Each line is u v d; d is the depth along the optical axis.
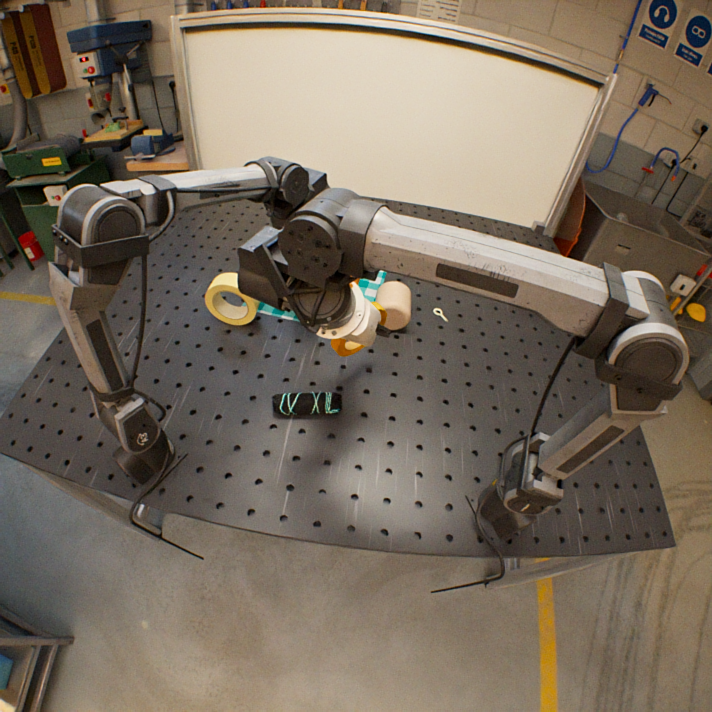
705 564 1.169
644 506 0.535
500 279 0.234
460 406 0.659
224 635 0.974
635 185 1.693
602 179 1.723
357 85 0.909
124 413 0.382
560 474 0.364
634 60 1.179
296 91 0.935
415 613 1.090
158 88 1.581
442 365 0.721
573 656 0.968
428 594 1.138
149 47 1.390
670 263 1.433
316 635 1.016
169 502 0.486
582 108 0.846
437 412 0.646
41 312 1.843
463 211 1.206
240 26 0.775
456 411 0.650
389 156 1.083
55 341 0.659
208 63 0.861
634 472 0.584
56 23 1.193
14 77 1.323
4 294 1.923
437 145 1.032
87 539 1.094
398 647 1.007
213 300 0.690
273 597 1.086
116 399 0.373
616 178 1.695
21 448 0.490
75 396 0.579
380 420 0.624
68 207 0.259
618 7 1.012
